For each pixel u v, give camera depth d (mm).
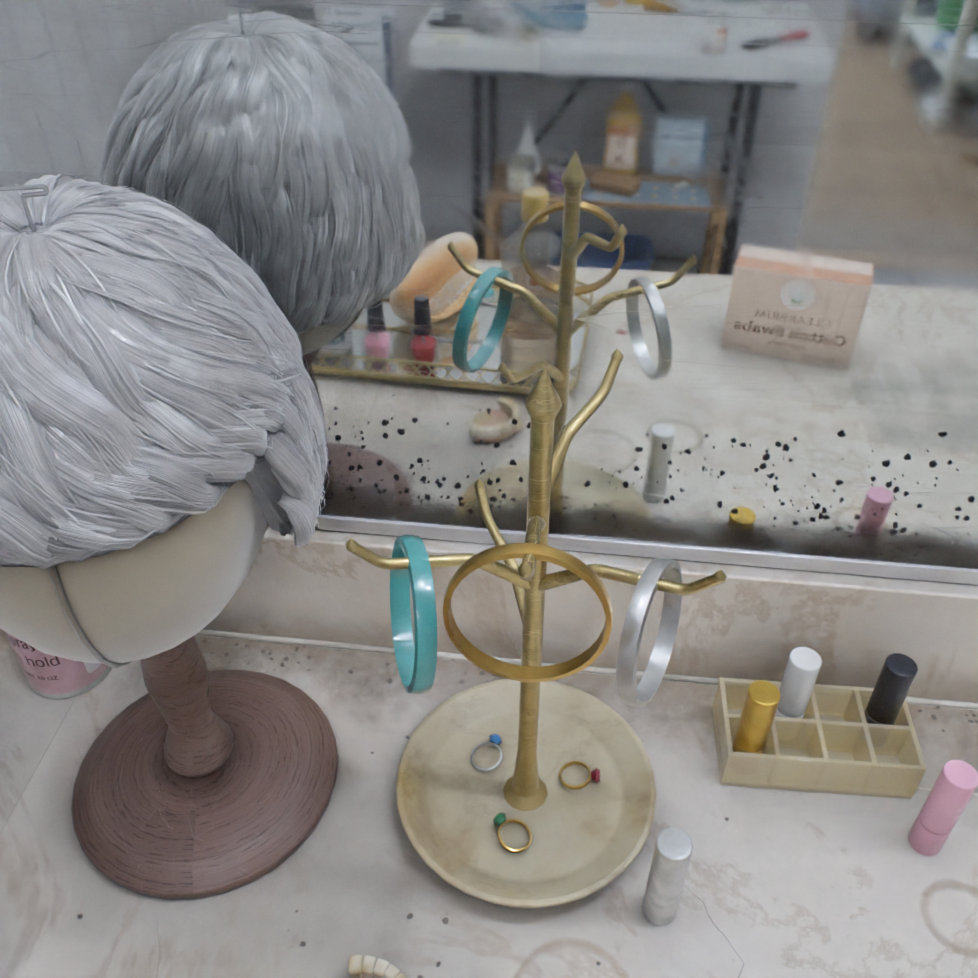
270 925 529
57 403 325
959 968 512
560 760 601
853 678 639
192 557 388
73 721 632
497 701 628
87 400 328
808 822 577
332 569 633
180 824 552
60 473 327
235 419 365
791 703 594
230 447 362
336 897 541
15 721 632
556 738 613
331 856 560
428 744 602
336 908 536
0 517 325
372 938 524
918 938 524
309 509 423
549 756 603
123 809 561
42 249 342
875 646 618
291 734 601
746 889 545
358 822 577
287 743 595
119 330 338
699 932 527
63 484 326
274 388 386
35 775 601
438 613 648
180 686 519
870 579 592
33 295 333
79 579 364
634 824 559
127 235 361
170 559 379
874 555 585
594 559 605
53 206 373
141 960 515
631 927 529
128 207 382
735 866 556
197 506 352
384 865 556
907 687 576
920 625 601
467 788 585
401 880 549
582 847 555
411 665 482
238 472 366
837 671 637
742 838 569
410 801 569
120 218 366
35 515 327
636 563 603
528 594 468
